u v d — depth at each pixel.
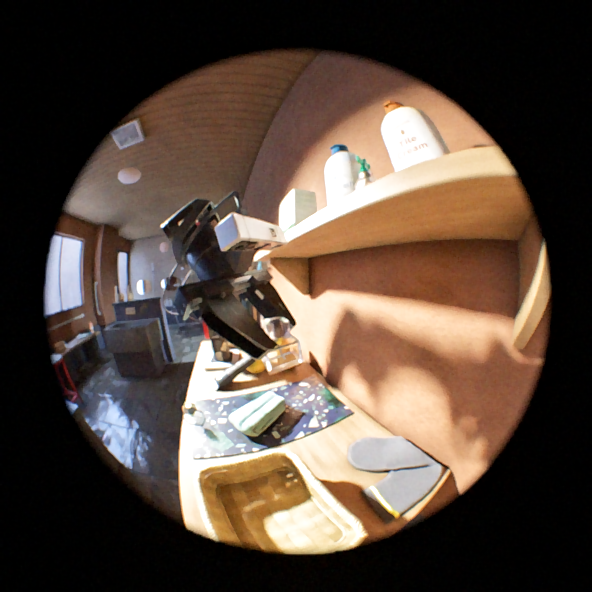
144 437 0.505
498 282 0.086
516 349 0.054
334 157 0.186
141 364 1.215
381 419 0.270
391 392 0.256
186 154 0.926
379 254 0.273
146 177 0.952
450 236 0.129
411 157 0.084
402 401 0.228
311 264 0.510
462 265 0.135
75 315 0.762
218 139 0.878
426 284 0.194
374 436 0.234
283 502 0.106
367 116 0.175
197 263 0.161
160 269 3.303
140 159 0.619
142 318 1.490
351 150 0.262
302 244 0.271
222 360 0.549
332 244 0.271
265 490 0.128
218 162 1.252
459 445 0.088
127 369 1.107
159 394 1.055
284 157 0.620
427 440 0.153
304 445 0.237
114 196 0.855
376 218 0.127
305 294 0.525
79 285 0.910
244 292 0.208
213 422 0.274
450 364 0.153
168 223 0.161
